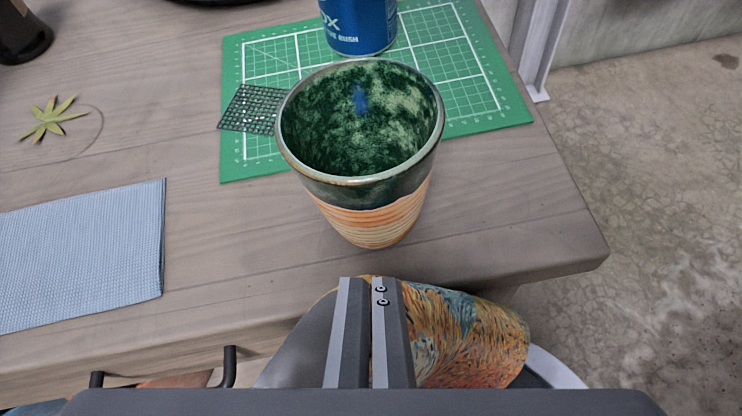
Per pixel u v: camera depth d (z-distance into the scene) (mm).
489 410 64
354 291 121
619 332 985
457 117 324
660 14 1308
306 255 280
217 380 810
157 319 267
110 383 378
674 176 1180
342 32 339
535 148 305
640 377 932
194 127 351
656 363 943
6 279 291
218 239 293
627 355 958
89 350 261
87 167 340
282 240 287
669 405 900
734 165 1178
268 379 176
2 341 270
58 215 313
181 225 302
